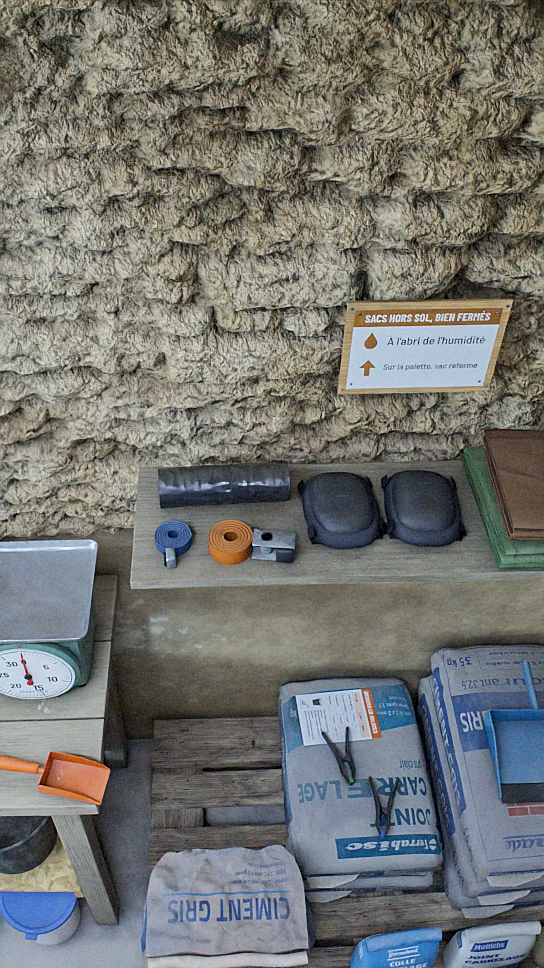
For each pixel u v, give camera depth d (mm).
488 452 1685
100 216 1399
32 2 1132
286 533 1576
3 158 1332
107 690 1788
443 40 1216
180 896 1788
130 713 2495
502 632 2268
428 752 2322
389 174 1374
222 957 1694
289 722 2253
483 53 1221
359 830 2035
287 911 1769
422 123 1288
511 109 1279
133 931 2207
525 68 1236
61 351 1589
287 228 1429
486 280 1511
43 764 1657
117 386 1673
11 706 1747
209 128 1314
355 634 2250
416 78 1243
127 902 2263
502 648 2229
